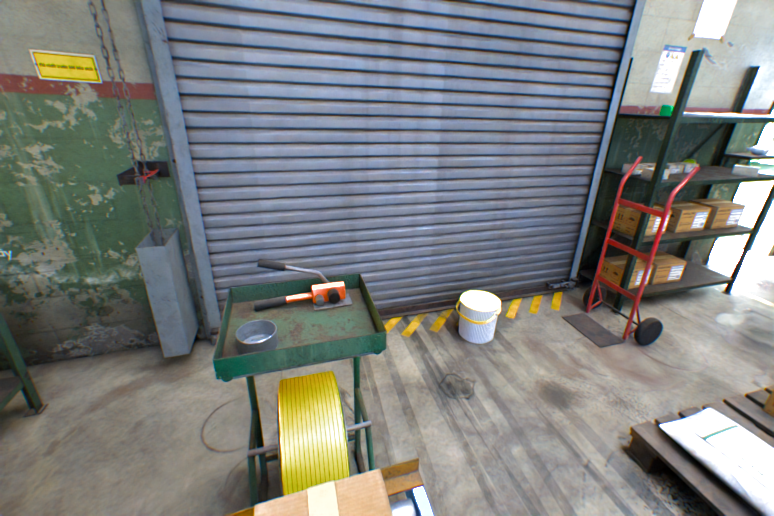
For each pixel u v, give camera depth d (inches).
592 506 55.81
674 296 118.26
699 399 77.18
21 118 63.67
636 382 80.82
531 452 63.64
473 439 65.57
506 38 82.96
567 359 87.02
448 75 81.52
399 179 87.04
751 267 142.80
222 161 73.87
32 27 60.10
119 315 80.56
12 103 62.67
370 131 81.20
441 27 77.18
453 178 91.63
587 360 86.98
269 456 56.38
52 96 63.77
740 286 127.11
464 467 60.54
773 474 52.01
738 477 52.24
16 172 66.13
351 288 50.10
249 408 69.98
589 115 97.33
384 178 85.75
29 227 69.68
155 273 69.60
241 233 80.02
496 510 54.52
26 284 73.02
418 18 75.10
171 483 56.60
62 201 69.67
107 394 72.17
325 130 78.13
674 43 100.02
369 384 77.04
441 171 89.87
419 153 86.18
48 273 73.42
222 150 72.76
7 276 71.59
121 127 68.16
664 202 111.90
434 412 70.86
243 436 64.33
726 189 129.96
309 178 80.26
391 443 64.16
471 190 95.12
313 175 80.34
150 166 71.46
